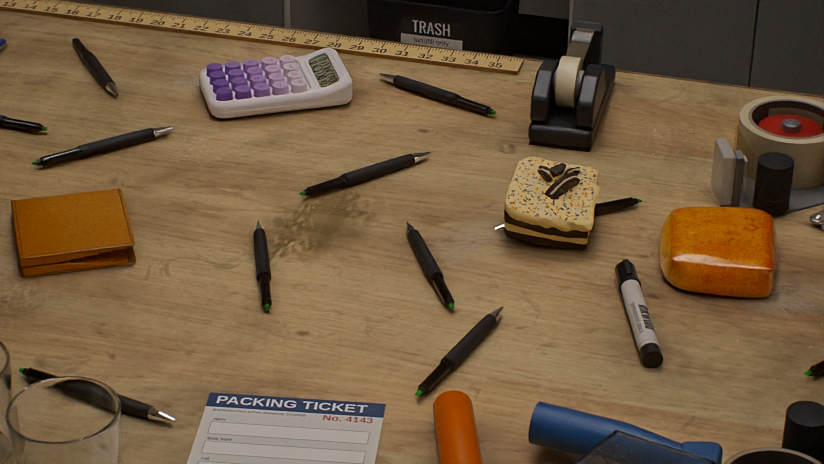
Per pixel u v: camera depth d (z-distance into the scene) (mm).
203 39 2068
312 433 1462
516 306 1619
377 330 1586
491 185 1797
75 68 2005
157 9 3640
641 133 1889
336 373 1533
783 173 1724
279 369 1537
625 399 1505
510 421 1479
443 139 1875
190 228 1726
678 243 1646
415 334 1582
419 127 1897
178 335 1578
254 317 1602
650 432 1401
